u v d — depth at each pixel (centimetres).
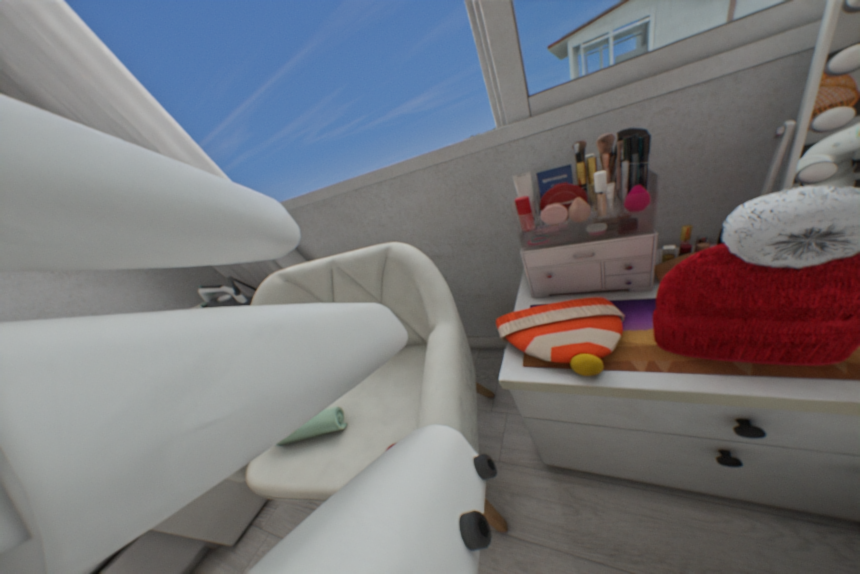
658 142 60.8
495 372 117.1
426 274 62.9
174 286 122.8
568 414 54.9
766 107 52.7
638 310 56.7
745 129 55.6
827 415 36.5
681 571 56.2
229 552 84.8
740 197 63.9
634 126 59.9
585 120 61.4
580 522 67.3
